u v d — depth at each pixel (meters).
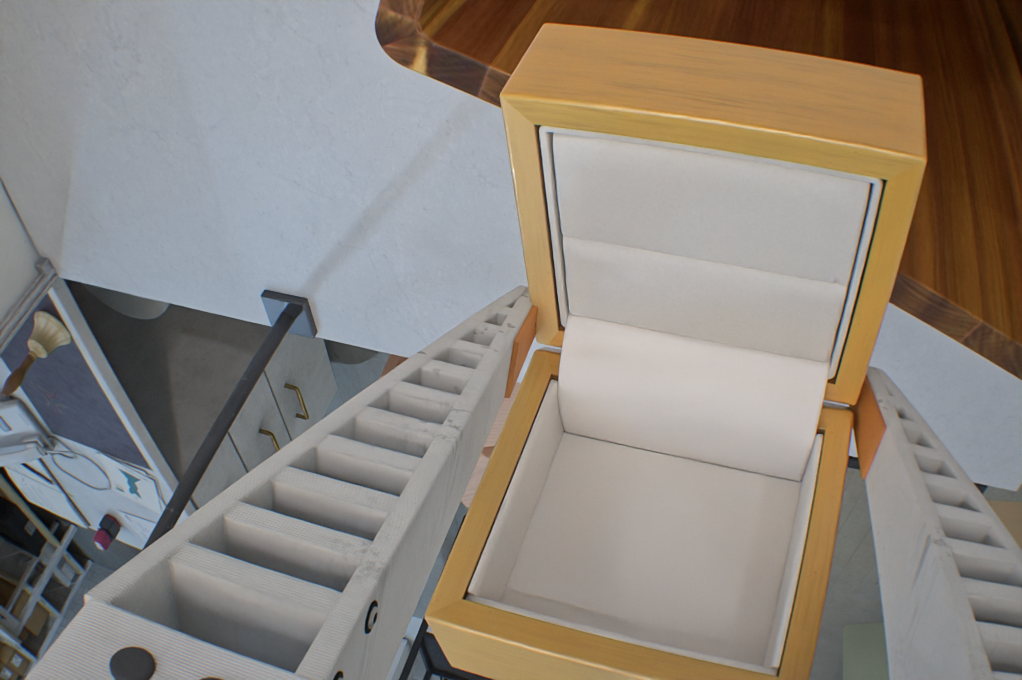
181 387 1.995
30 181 0.980
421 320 0.946
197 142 0.836
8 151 0.946
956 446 0.823
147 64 0.770
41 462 1.937
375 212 0.838
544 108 0.128
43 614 5.162
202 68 0.755
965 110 0.385
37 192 0.993
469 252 0.841
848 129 0.115
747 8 0.365
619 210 0.140
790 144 0.117
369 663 0.090
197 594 0.086
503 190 0.766
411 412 0.127
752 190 0.127
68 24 0.754
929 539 0.109
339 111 0.751
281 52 0.715
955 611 0.094
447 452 0.113
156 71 0.774
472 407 0.125
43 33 0.772
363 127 0.757
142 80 0.789
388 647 0.099
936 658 0.095
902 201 0.117
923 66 0.394
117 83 0.801
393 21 0.287
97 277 1.099
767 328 0.149
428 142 0.749
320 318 1.003
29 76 0.829
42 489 2.091
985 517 0.116
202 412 1.946
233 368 2.028
